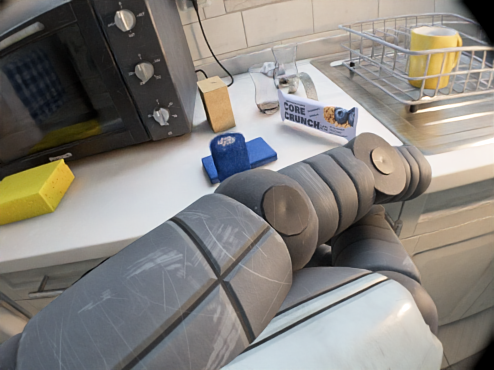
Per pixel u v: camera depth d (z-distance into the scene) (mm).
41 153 507
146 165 477
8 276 462
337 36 721
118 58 406
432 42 373
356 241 76
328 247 129
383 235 76
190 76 620
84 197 442
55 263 369
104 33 389
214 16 694
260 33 729
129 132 491
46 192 419
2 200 412
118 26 364
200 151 472
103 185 457
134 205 392
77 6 348
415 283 53
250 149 414
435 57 385
